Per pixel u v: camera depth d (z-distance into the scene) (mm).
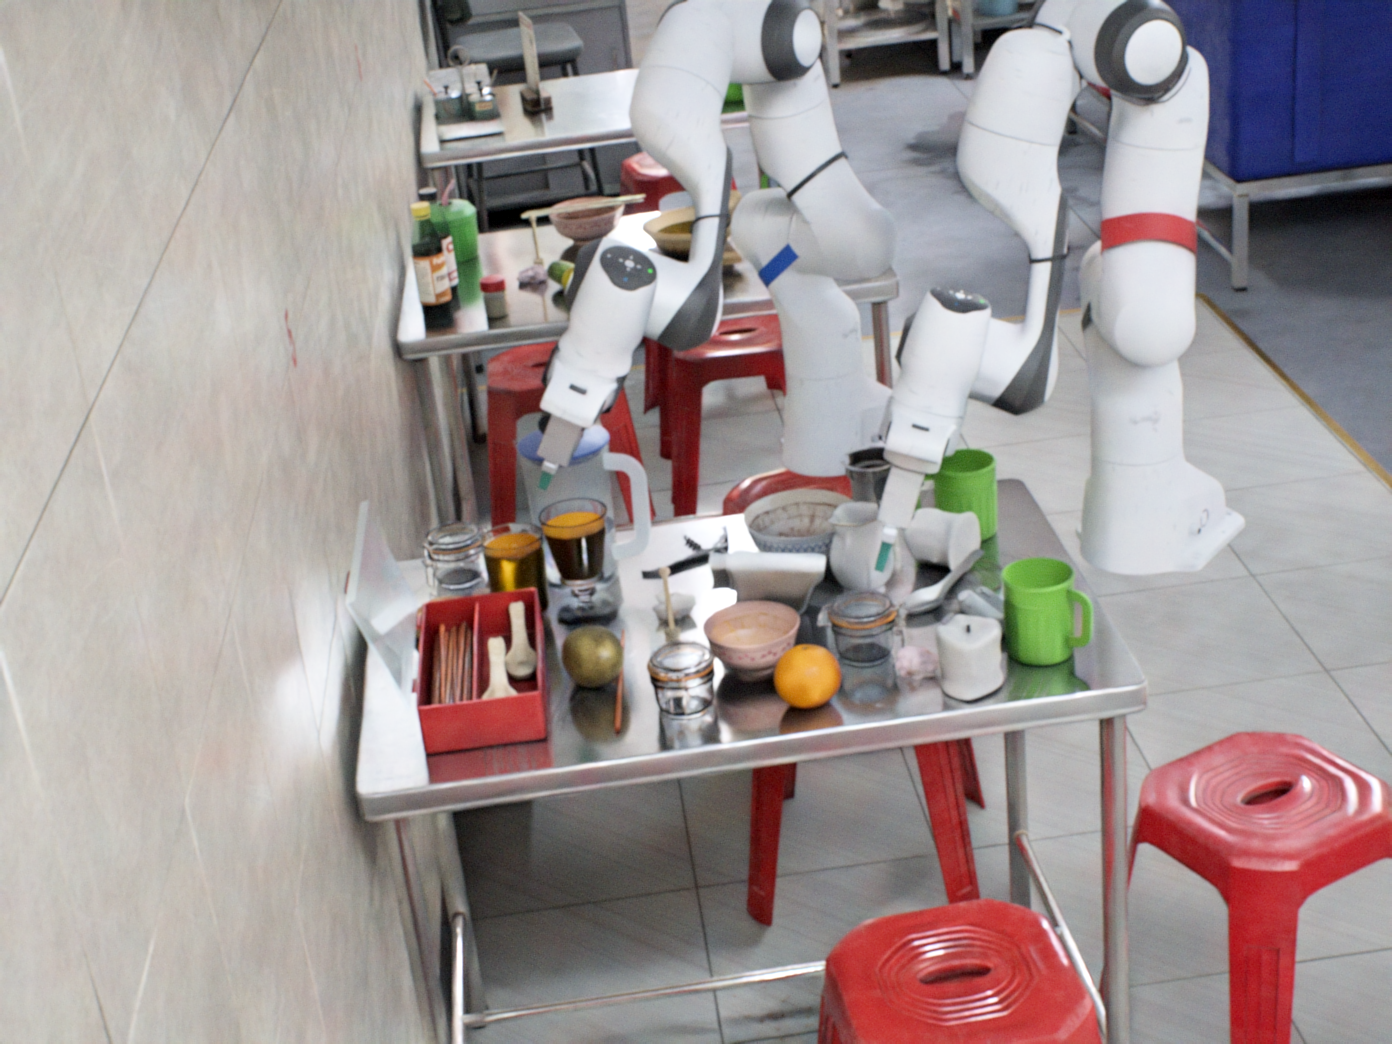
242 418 1964
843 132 7515
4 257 1209
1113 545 2557
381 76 4202
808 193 2734
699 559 2711
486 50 6086
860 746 2312
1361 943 3053
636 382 5445
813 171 2720
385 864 2596
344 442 2747
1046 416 4958
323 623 2324
